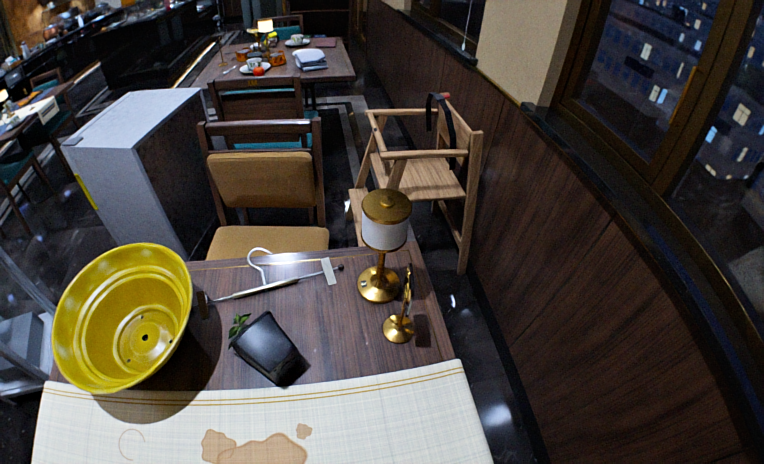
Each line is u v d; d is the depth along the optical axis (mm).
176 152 1140
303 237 1150
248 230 1165
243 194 1088
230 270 705
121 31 2821
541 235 1006
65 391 441
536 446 998
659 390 517
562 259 905
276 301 656
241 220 1857
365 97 3141
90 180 1025
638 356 599
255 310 637
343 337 608
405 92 2408
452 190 1339
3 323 924
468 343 1371
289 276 704
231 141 1451
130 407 456
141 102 1142
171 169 1126
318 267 725
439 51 1658
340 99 3086
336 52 1893
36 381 874
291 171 1011
